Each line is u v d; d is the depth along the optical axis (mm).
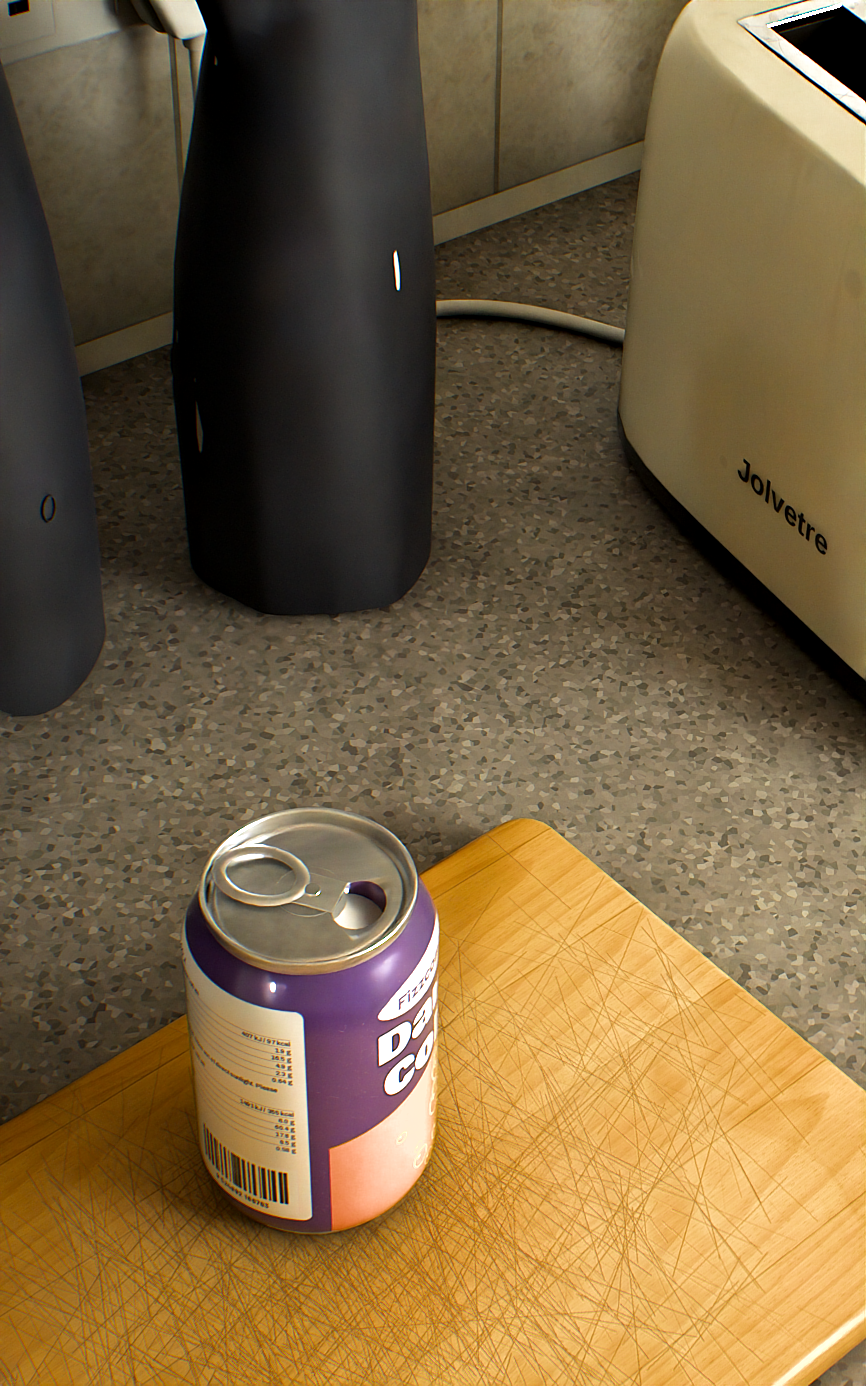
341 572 936
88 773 889
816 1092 805
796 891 886
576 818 899
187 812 881
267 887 691
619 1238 759
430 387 931
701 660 963
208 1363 716
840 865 897
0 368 814
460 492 1016
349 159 834
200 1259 739
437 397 1057
